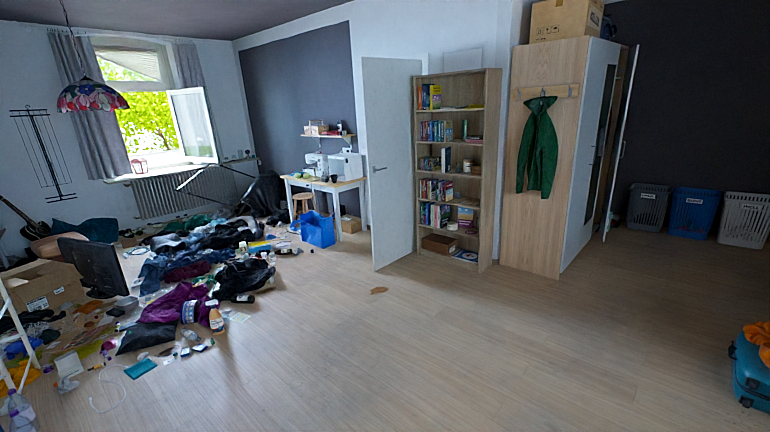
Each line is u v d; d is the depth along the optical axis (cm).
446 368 224.2
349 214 495.7
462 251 365.0
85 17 405.7
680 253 357.4
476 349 239.3
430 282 328.6
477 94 317.5
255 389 216.9
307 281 344.1
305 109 499.0
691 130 390.0
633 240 392.8
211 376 229.8
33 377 237.2
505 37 291.4
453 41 322.7
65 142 457.3
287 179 482.4
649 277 316.5
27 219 425.8
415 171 371.1
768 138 354.6
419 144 349.8
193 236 447.1
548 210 307.4
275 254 411.2
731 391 198.2
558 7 269.6
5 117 416.6
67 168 463.0
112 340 272.2
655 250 366.6
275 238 460.9
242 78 592.4
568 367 219.8
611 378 210.1
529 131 291.1
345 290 323.5
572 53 264.5
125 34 482.4
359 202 473.9
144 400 214.5
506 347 239.6
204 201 580.8
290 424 191.9
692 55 374.2
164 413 204.4
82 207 481.0
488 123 296.3
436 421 188.4
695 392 198.4
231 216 566.2
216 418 198.7
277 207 546.9
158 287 346.8
